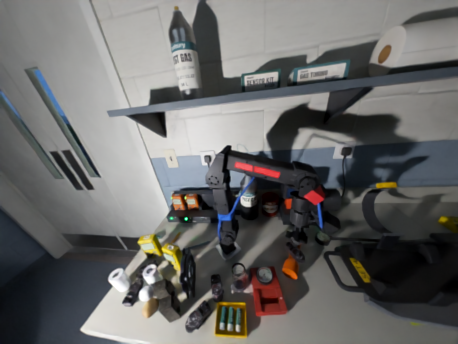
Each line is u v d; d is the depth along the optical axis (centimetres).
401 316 36.4
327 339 35.7
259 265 54.5
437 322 34.6
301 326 38.4
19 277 145.8
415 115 58.5
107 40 60.2
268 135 70.2
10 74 87.4
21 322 115.2
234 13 51.3
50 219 159.9
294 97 61.3
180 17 43.5
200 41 56.4
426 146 63.4
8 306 126.9
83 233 164.4
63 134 102.9
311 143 69.3
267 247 61.0
